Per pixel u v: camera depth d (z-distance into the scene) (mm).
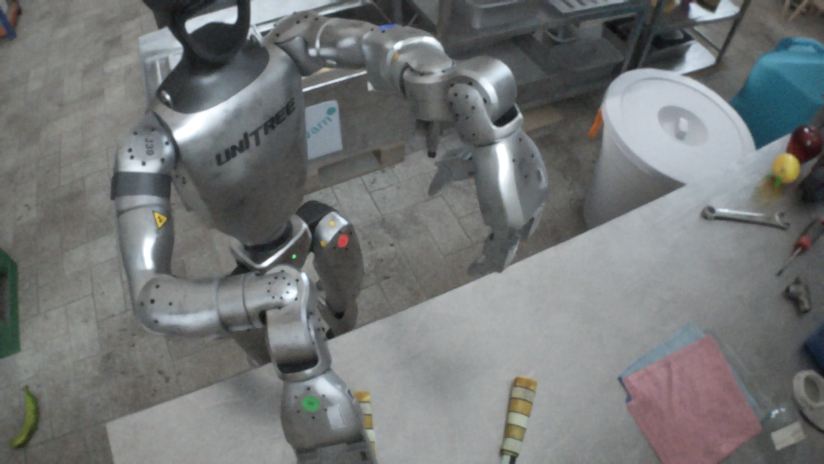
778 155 944
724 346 688
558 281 770
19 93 2349
